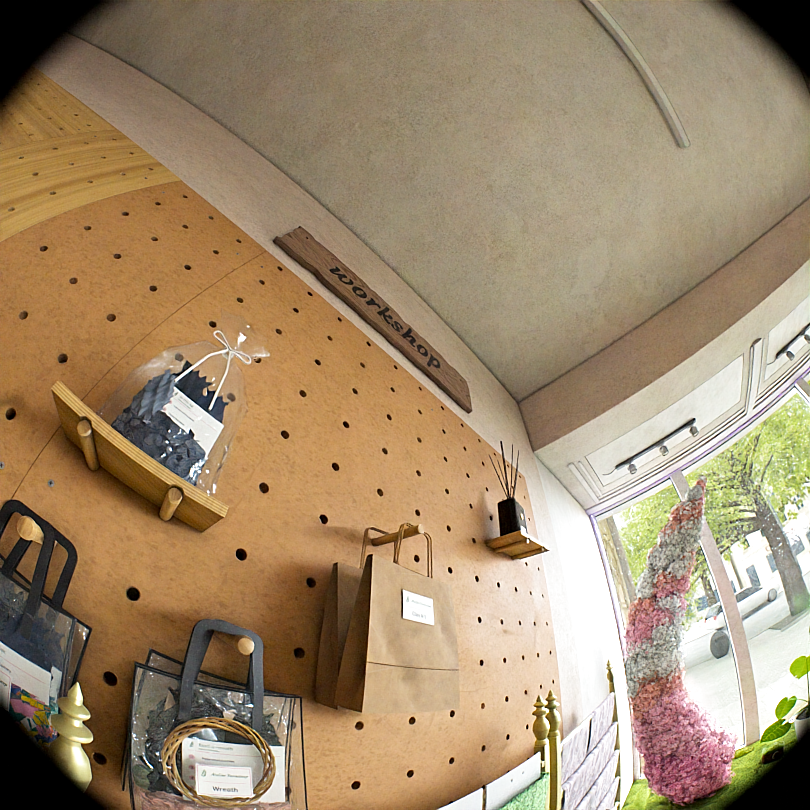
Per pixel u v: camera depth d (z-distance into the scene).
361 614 0.303
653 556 1.312
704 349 1.179
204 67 0.618
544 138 0.985
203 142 0.706
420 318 1.398
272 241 0.768
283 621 0.287
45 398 0.169
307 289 0.718
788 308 0.869
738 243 1.068
